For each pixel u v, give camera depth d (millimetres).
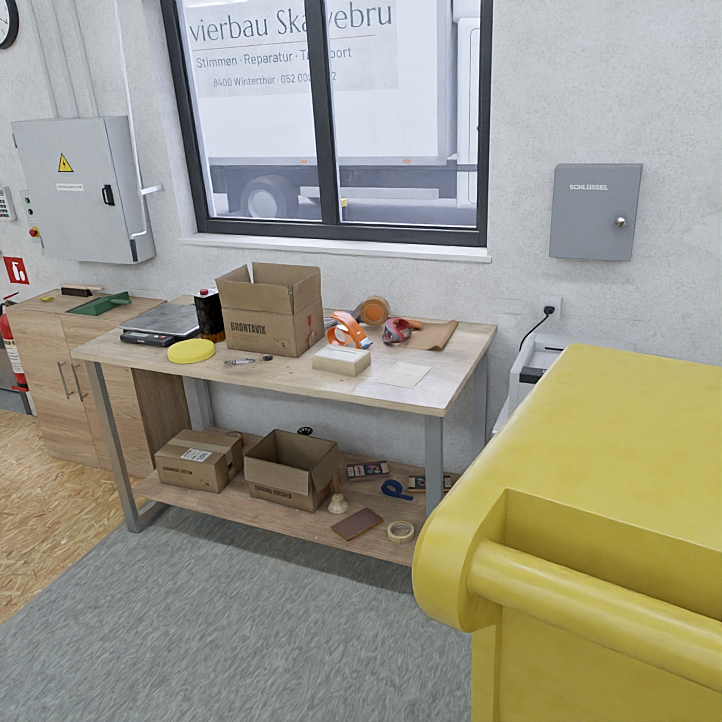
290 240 2738
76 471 3310
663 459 881
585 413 1004
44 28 2734
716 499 798
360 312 2433
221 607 2400
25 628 2360
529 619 922
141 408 3007
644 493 818
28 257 3355
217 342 2433
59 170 2804
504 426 992
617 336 2278
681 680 817
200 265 2912
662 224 2073
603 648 867
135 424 3054
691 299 2129
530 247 2275
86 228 2879
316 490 2480
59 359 3088
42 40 2763
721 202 1981
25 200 3089
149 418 3065
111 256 2886
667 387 1061
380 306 2406
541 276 2301
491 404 2595
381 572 2521
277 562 2606
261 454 2691
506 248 2311
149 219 2920
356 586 2460
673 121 1946
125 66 2648
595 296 2252
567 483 847
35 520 2951
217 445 2759
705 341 2165
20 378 3522
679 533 748
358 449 2975
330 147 2551
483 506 816
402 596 2400
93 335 2920
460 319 2498
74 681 2137
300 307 2226
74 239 2937
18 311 3066
